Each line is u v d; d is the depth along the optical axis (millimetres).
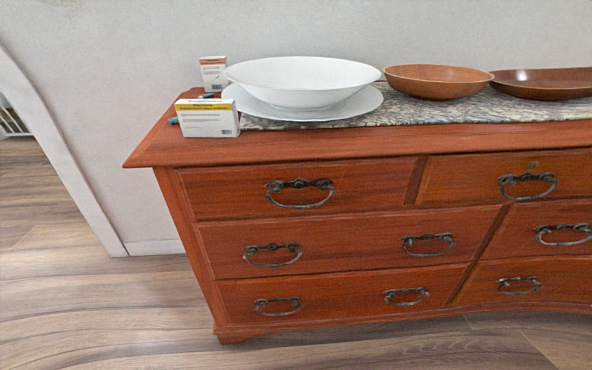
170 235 1279
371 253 707
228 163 503
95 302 1117
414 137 523
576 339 978
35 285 1194
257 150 508
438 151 510
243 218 621
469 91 623
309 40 826
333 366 895
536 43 867
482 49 865
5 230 1503
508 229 688
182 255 1330
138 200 1148
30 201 1729
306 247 678
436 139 522
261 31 803
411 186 595
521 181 590
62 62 816
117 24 766
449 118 577
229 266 703
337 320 919
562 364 921
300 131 553
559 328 998
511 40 855
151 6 746
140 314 1071
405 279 788
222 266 702
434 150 509
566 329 998
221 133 531
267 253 682
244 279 750
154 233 1266
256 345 963
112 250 1298
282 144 514
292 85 764
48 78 840
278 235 647
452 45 853
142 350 953
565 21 844
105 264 1289
